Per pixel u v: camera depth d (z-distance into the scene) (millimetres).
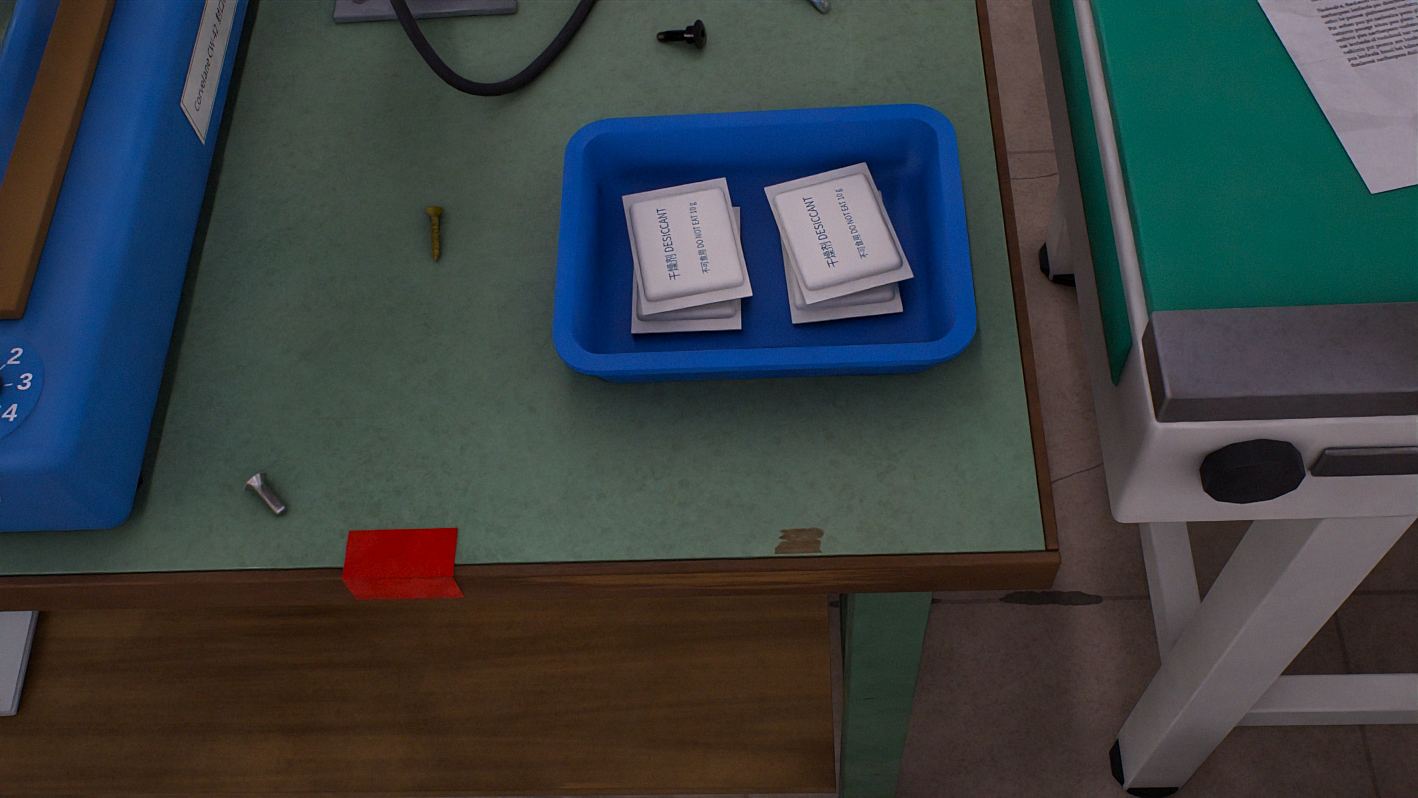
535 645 1137
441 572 593
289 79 745
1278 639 915
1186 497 676
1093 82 717
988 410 610
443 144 713
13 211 606
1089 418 1444
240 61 755
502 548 597
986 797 1263
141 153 632
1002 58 1696
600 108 716
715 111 709
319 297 671
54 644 1174
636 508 601
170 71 660
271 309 670
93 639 1173
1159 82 694
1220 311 611
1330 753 1256
